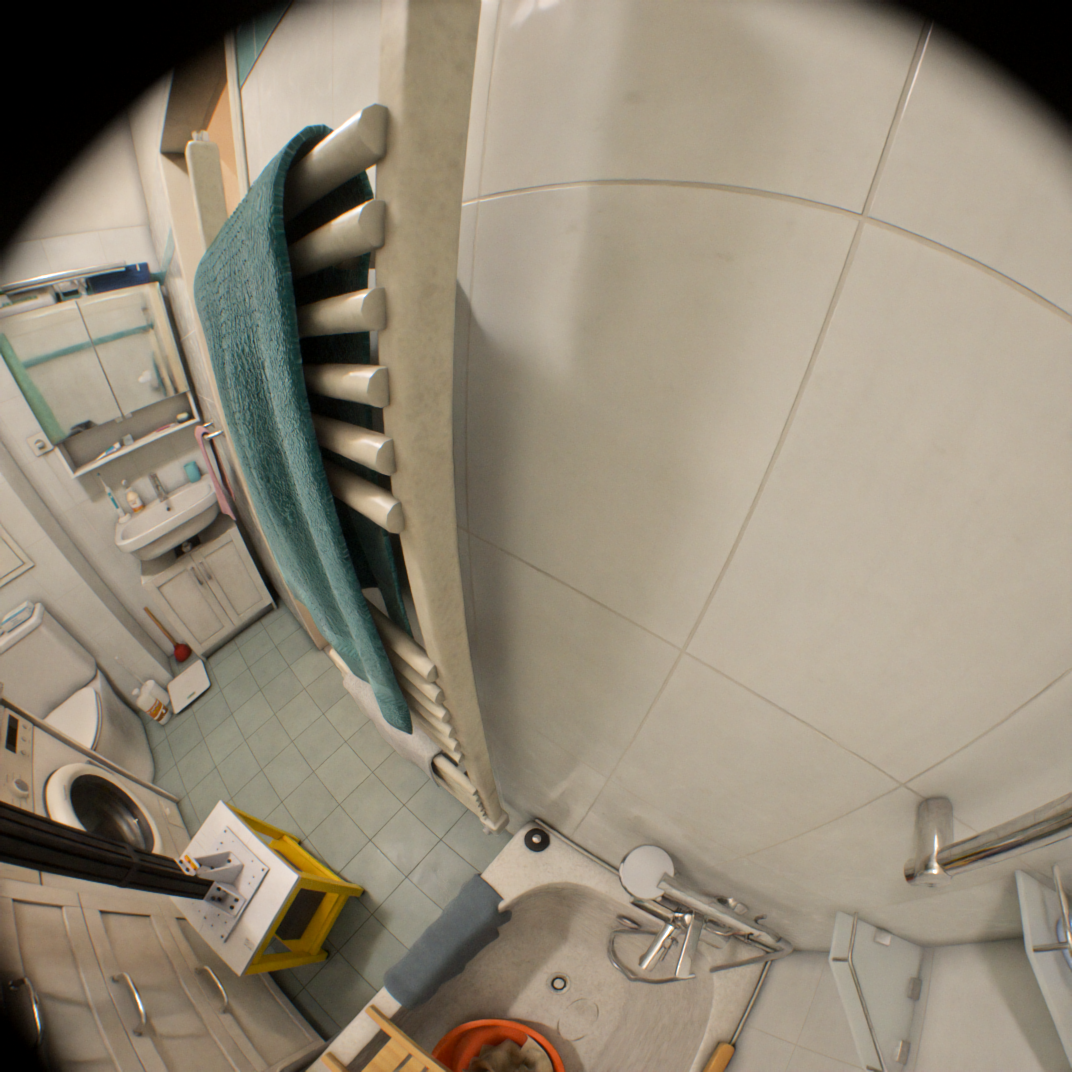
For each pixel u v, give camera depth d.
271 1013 0.467
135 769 0.777
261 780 1.073
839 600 0.159
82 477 0.587
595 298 0.132
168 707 1.101
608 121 0.066
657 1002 0.664
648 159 0.075
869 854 0.246
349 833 1.061
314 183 0.066
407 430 0.154
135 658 0.958
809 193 0.061
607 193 0.092
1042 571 0.084
